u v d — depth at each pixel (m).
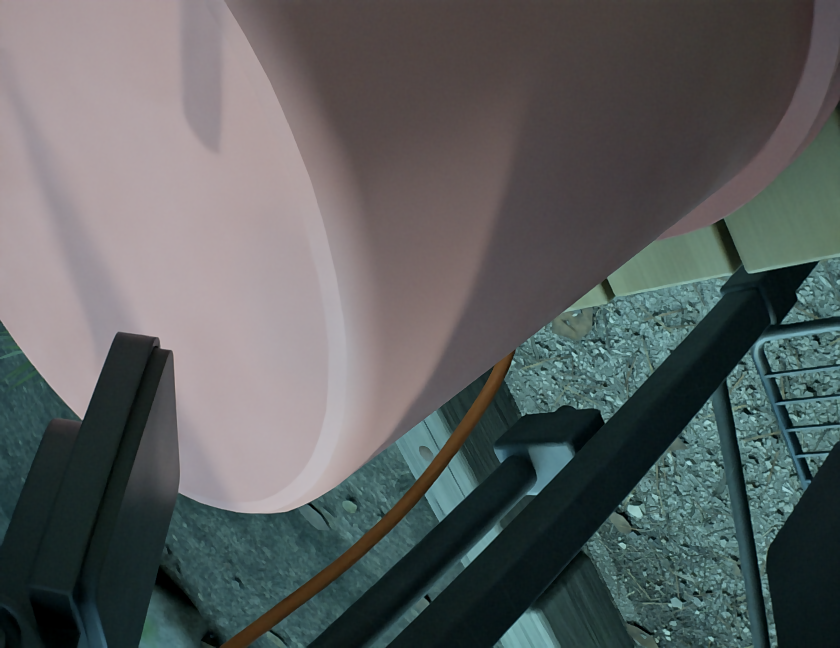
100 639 0.107
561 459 0.473
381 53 0.140
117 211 0.173
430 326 0.161
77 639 0.104
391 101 0.141
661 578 1.170
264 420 0.176
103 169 0.169
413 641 0.372
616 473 0.441
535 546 0.405
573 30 0.167
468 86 0.151
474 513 0.464
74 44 0.156
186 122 0.146
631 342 1.020
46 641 0.103
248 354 0.168
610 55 0.175
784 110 0.253
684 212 0.245
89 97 0.161
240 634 0.337
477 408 0.396
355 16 0.138
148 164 0.159
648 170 0.198
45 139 0.178
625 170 0.190
